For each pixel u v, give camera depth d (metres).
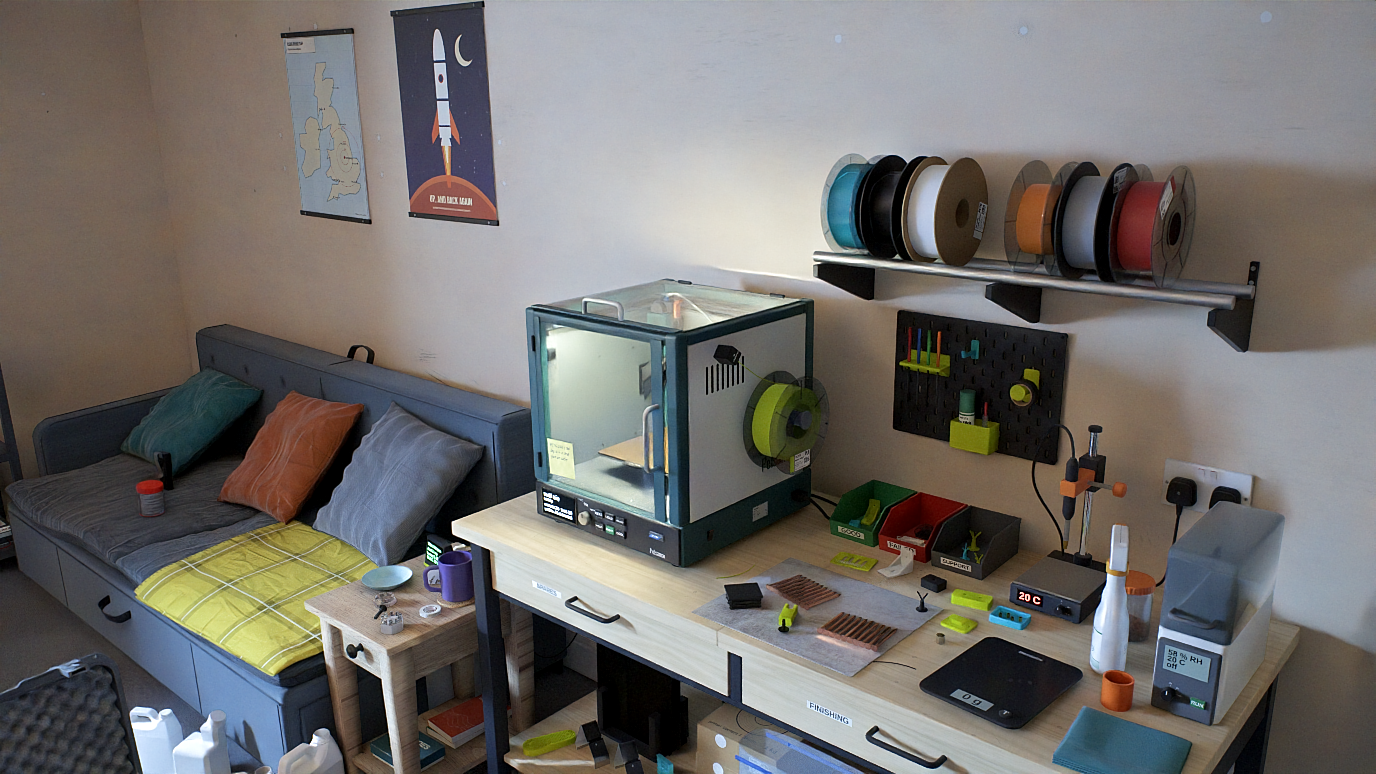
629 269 2.743
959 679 1.652
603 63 2.647
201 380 3.867
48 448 3.822
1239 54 1.718
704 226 2.545
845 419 2.393
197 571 2.947
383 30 3.216
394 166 3.331
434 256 3.294
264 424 3.494
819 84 2.249
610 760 2.459
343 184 3.538
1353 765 1.838
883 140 2.178
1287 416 1.788
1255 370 1.805
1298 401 1.772
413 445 3.002
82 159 4.194
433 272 3.316
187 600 2.821
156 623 2.978
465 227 3.160
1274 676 1.723
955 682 1.644
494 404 3.068
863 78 2.177
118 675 2.497
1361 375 1.703
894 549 2.129
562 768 2.433
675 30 2.474
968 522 2.172
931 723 1.582
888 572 2.043
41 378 4.221
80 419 3.889
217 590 2.831
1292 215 1.718
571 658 3.251
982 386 2.136
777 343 2.156
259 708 2.621
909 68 2.105
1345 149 1.651
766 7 2.295
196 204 4.293
